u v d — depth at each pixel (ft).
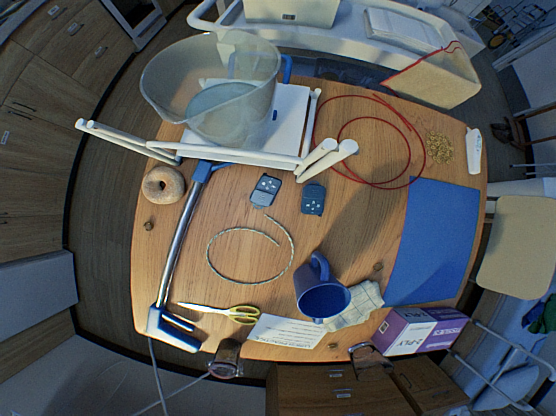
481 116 3.686
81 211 3.453
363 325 0.979
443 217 1.037
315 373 2.533
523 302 1.608
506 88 3.674
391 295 0.993
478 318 2.290
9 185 1.764
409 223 1.035
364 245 1.032
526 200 1.063
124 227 3.429
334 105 1.106
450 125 1.103
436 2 1.744
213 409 1.852
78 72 2.388
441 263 1.008
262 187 1.027
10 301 1.439
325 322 0.916
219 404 2.018
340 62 1.875
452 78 0.815
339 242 1.035
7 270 1.549
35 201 2.348
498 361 1.409
